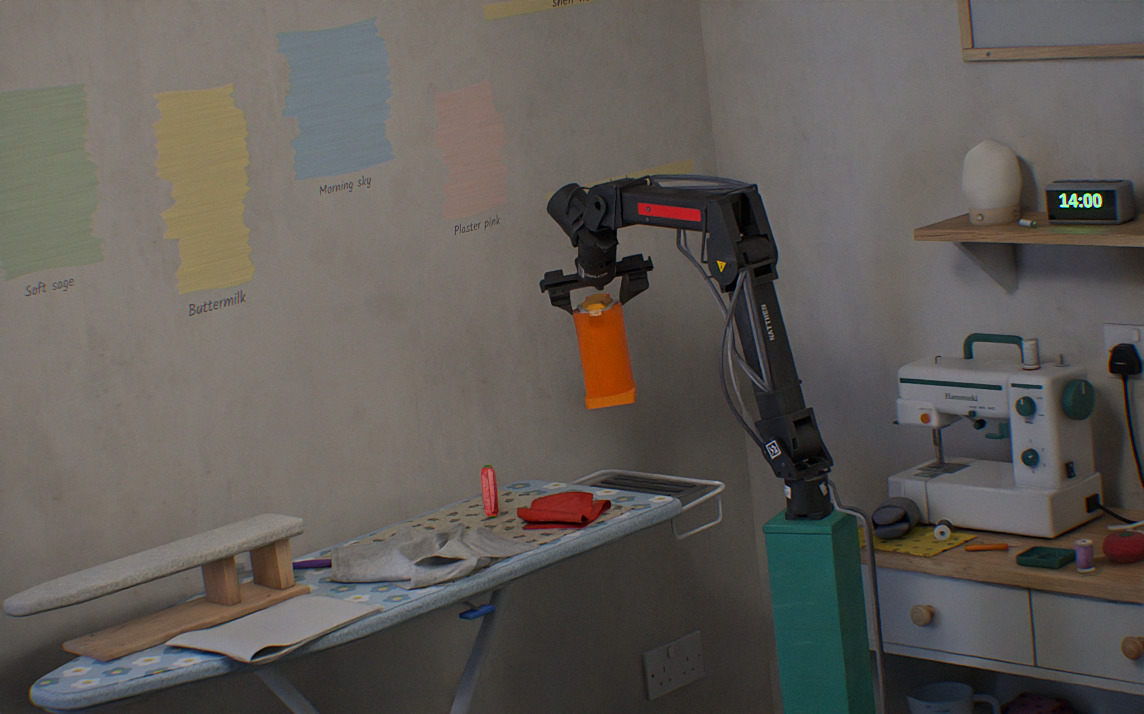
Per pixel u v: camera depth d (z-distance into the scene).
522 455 4.266
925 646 3.995
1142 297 4.009
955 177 4.209
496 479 4.226
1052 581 3.783
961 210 4.215
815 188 4.419
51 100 3.582
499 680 4.255
